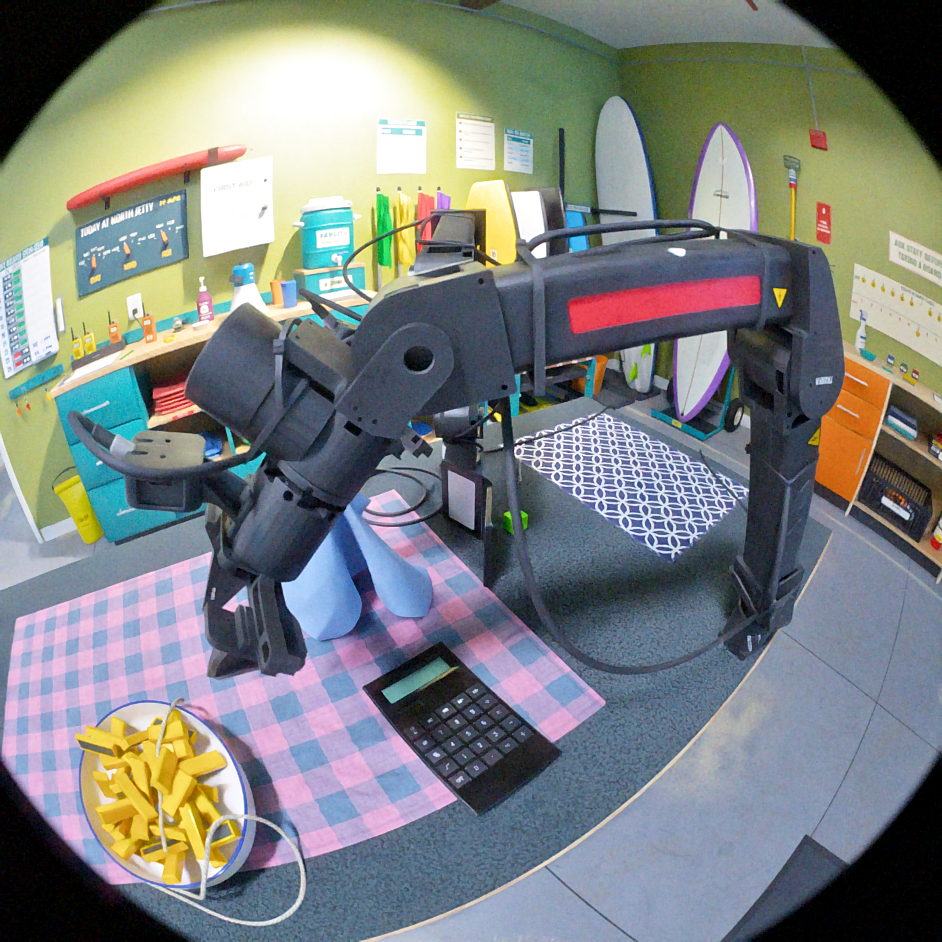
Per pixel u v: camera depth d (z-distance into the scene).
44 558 1.460
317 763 0.325
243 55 1.149
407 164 2.036
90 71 0.621
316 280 1.839
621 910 0.518
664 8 1.234
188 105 1.169
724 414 2.647
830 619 1.247
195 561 0.557
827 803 0.575
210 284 1.776
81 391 1.227
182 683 0.375
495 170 2.334
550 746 0.339
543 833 0.267
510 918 0.546
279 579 0.231
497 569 0.571
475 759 0.331
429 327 0.179
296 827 0.257
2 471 2.240
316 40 1.308
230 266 1.796
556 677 0.422
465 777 0.314
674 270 0.185
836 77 0.892
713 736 0.967
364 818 0.278
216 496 0.206
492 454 0.831
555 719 0.377
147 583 0.504
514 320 0.192
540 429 0.921
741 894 0.435
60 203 0.982
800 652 1.156
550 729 0.367
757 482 0.310
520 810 0.291
